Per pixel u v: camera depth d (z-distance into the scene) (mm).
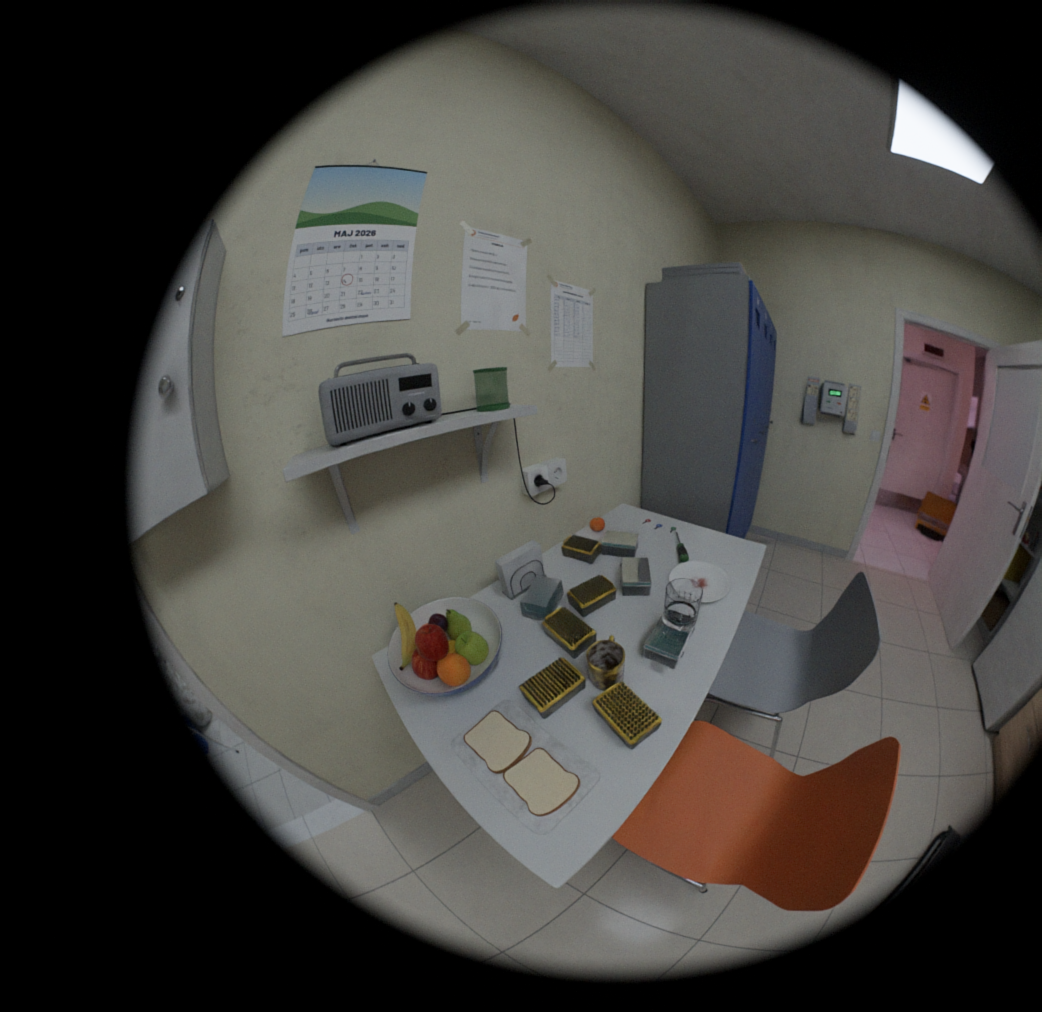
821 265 1389
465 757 326
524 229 593
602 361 1047
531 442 865
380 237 312
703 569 900
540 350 798
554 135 470
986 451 910
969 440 2375
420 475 588
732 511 1280
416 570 613
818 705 915
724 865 223
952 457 2047
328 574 408
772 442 2136
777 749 768
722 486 1259
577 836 224
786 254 1506
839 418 1748
